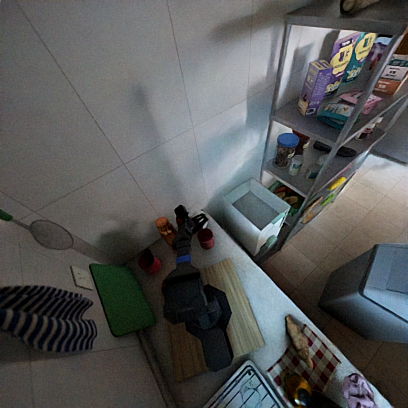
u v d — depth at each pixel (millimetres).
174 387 667
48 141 463
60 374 364
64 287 534
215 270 876
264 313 766
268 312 766
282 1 616
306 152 1249
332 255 1658
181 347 719
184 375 670
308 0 676
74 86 430
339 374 636
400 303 803
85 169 560
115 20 404
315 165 1020
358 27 518
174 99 596
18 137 425
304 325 724
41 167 488
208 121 738
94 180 599
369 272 967
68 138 485
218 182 1058
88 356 454
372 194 1972
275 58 749
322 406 510
